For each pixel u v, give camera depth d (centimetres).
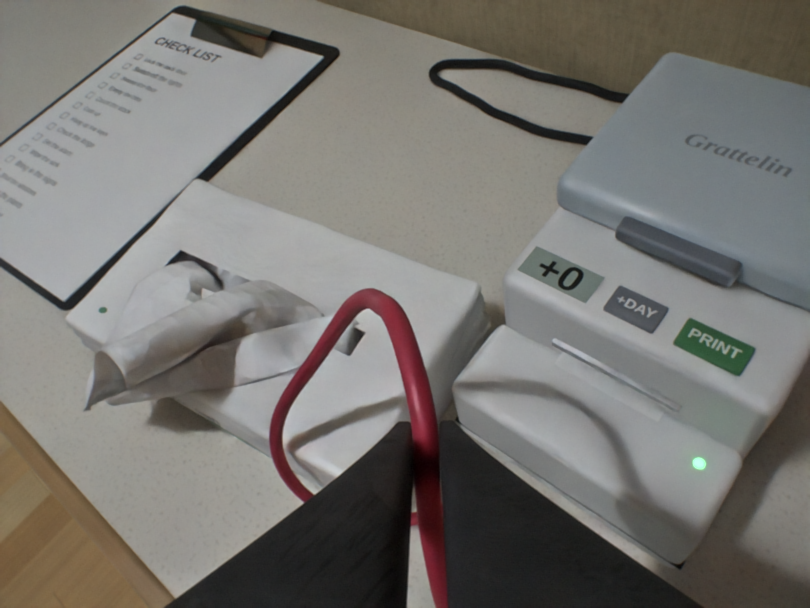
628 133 28.3
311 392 30.5
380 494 10.8
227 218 38.7
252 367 30.8
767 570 27.2
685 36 40.1
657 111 28.8
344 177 46.2
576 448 26.2
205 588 8.1
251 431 30.4
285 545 9.1
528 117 46.3
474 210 42.1
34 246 47.3
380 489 11.0
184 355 28.9
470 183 43.5
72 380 40.0
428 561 15.0
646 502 24.5
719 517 28.7
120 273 37.4
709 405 24.2
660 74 30.1
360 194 44.9
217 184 48.3
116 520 34.0
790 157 25.9
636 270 26.5
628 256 26.9
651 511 24.3
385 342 31.2
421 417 14.2
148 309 34.0
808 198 24.6
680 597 7.5
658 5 39.8
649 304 25.2
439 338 30.9
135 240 45.9
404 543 9.9
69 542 130.5
